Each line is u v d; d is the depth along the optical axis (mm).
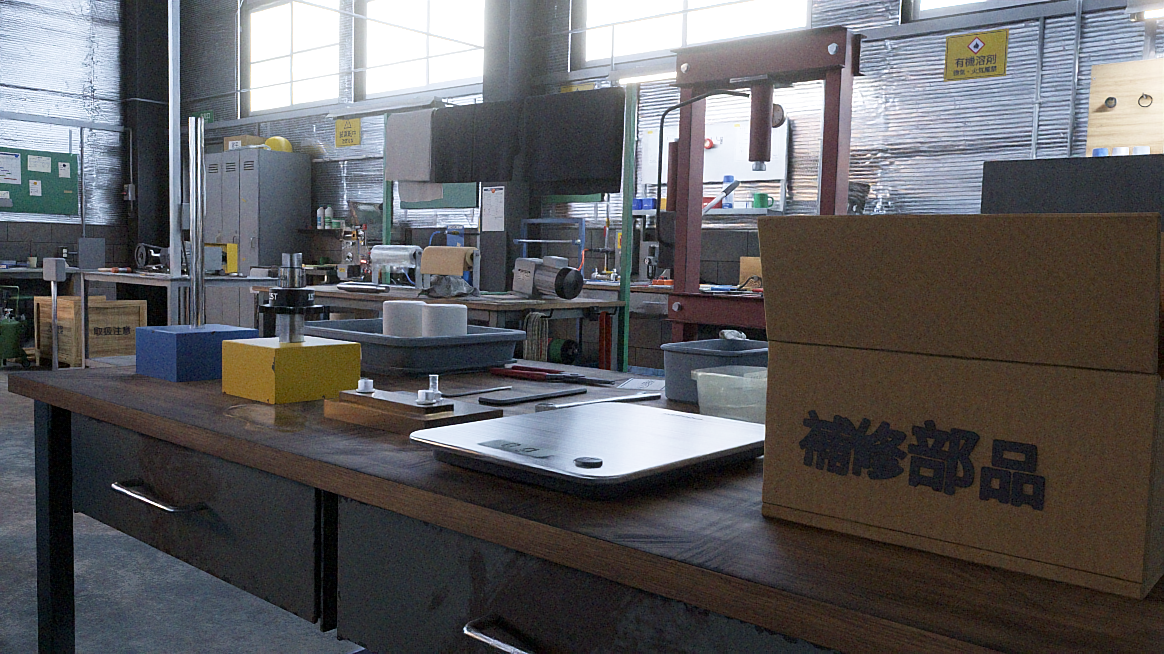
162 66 10413
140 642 2343
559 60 6661
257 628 2450
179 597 2651
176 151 5155
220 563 846
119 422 922
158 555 3005
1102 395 456
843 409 544
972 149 4845
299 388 969
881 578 472
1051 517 473
